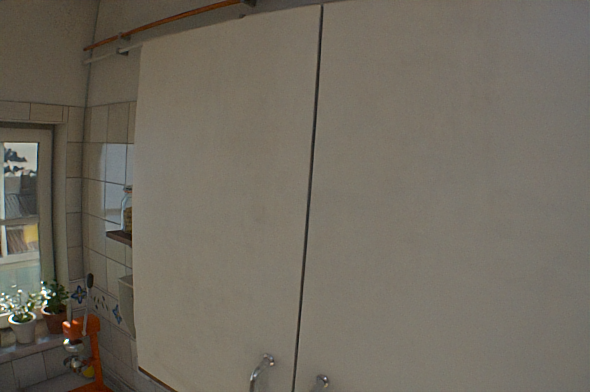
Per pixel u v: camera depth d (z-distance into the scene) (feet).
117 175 4.318
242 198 1.823
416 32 1.318
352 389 1.553
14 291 4.259
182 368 2.186
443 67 1.277
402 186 1.397
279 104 1.676
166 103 2.101
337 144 1.534
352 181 1.508
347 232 1.533
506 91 1.160
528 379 1.144
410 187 1.380
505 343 1.197
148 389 4.352
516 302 1.176
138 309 2.393
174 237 2.120
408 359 1.410
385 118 1.416
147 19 3.948
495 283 1.219
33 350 4.103
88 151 4.724
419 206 1.365
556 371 1.087
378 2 1.388
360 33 1.443
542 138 1.104
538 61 1.085
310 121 1.595
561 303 1.084
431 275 1.351
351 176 1.509
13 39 3.692
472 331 1.267
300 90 1.612
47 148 4.664
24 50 3.846
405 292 1.410
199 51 1.937
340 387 1.586
